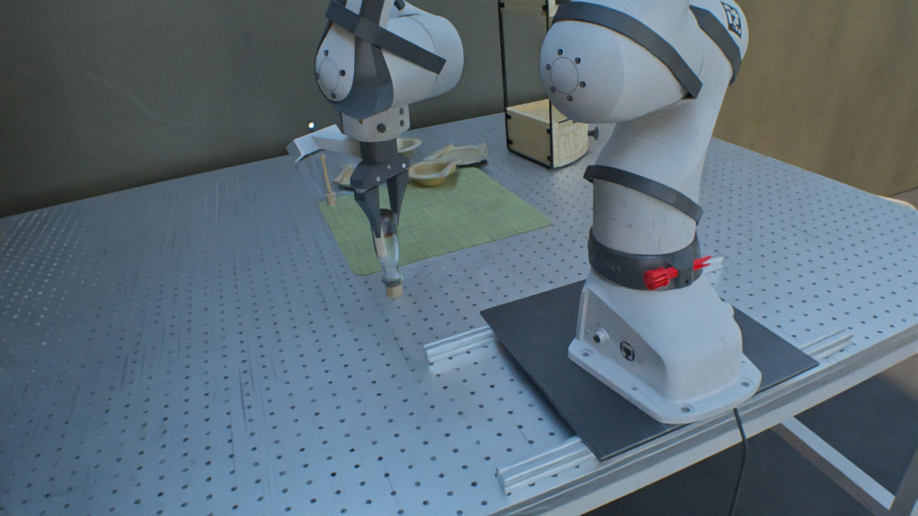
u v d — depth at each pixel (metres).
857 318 0.738
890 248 0.885
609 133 1.522
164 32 1.447
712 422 0.614
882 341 0.695
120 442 0.655
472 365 0.731
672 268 0.590
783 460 1.551
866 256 0.871
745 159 1.279
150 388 0.746
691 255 0.600
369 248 1.043
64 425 0.687
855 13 2.320
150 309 0.922
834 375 0.682
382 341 0.793
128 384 0.752
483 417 0.648
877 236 0.923
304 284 0.951
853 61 2.429
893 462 1.493
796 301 0.786
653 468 0.627
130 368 0.783
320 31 1.593
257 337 0.827
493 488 0.561
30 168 1.450
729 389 0.599
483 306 0.848
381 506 0.553
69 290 1.006
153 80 1.483
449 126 1.710
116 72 1.441
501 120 1.720
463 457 0.599
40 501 0.580
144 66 1.461
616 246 0.611
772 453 1.577
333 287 0.935
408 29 0.626
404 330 0.812
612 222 0.602
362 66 0.580
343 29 0.578
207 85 1.540
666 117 0.580
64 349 0.838
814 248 0.908
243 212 1.258
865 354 0.690
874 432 1.594
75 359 0.812
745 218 1.022
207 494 0.579
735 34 0.547
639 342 0.604
